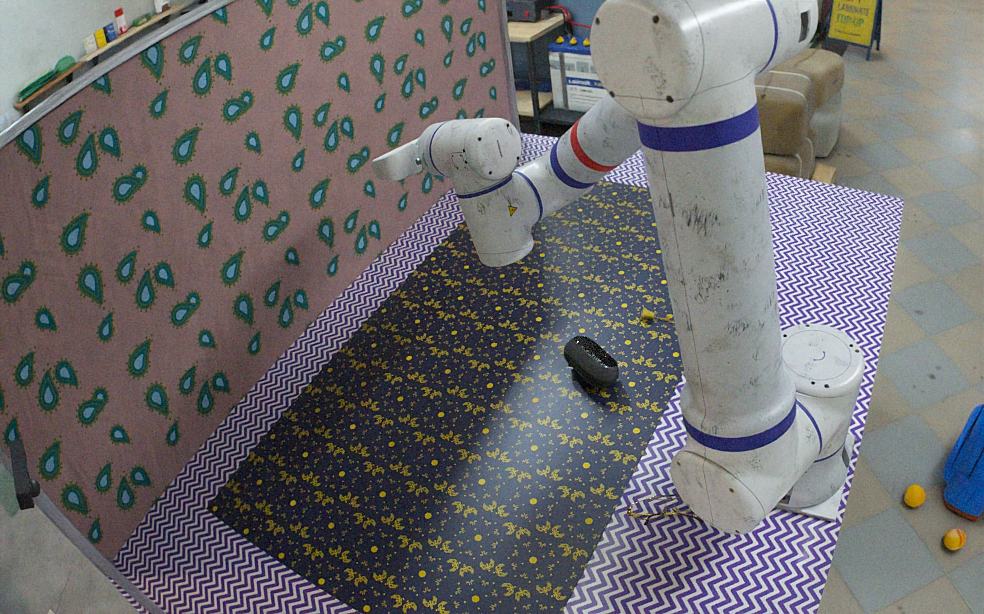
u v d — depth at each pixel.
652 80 0.631
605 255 1.735
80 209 0.848
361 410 1.332
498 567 1.065
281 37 1.233
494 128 1.018
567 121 3.624
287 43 1.255
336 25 1.382
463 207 1.096
